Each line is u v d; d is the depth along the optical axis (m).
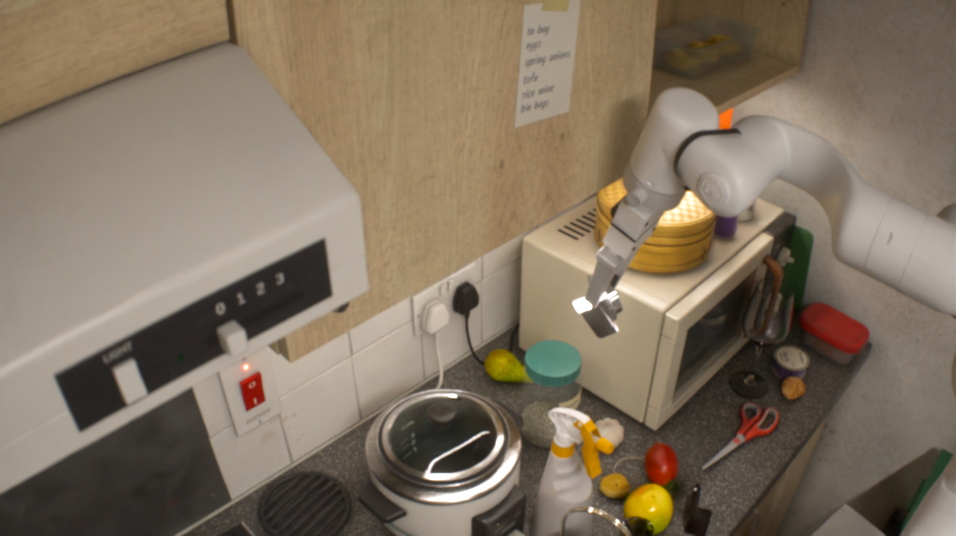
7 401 0.342
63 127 0.423
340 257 0.480
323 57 0.582
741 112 1.512
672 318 1.155
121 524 1.021
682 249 1.205
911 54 1.175
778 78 1.295
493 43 0.712
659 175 0.819
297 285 0.462
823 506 1.751
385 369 1.326
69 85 0.440
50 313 0.361
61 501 0.924
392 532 1.141
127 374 0.390
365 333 1.251
